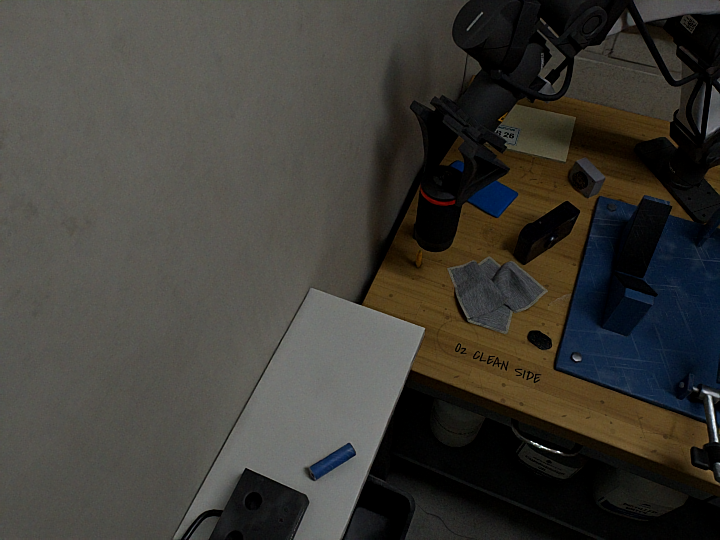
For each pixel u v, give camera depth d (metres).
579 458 1.241
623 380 0.825
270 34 0.425
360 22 0.584
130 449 0.427
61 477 0.359
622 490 1.229
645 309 0.796
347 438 0.599
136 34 0.298
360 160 0.736
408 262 0.962
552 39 0.607
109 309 0.350
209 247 0.441
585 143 1.106
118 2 0.280
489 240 0.983
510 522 1.584
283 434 0.603
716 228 0.971
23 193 0.263
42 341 0.305
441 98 0.664
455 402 1.003
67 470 0.362
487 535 1.567
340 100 0.602
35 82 0.251
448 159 1.092
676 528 1.337
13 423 0.304
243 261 0.506
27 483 0.330
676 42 0.775
